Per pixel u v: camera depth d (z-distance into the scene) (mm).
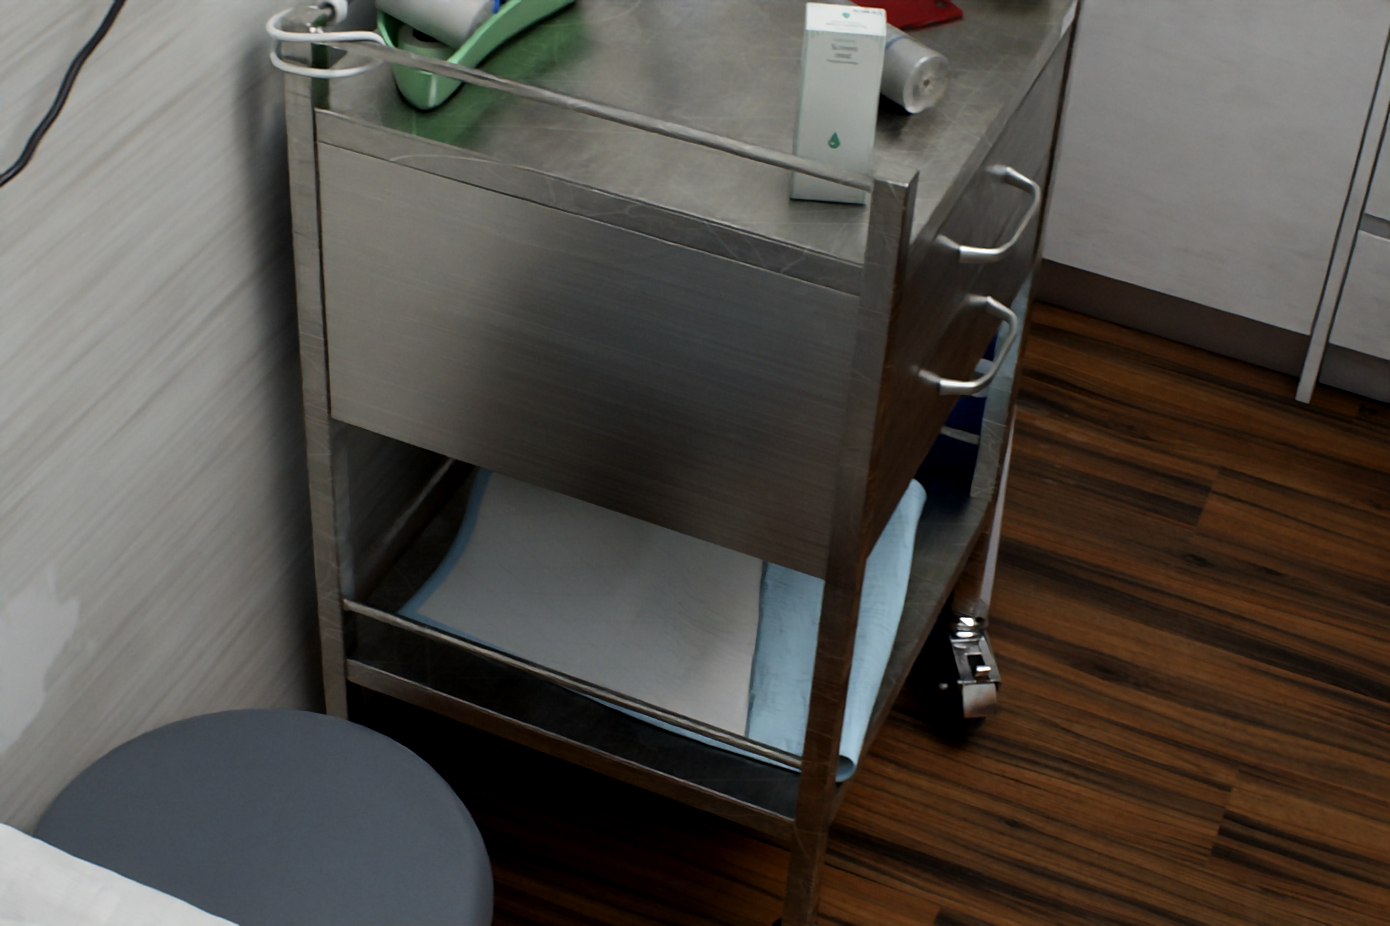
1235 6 2571
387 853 1533
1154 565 2590
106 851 1516
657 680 1986
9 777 1622
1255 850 2261
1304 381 2831
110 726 1747
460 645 1931
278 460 1890
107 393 1598
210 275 1688
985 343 1929
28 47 1380
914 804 2285
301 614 2024
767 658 2022
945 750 2346
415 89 1624
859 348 1563
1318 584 2582
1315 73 2579
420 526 2226
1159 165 2736
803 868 1911
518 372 1710
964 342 1835
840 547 1679
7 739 1603
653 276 1603
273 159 1725
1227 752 2366
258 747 1602
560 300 1651
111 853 1515
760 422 1643
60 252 1486
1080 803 2299
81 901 1036
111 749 1759
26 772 1643
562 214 1603
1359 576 2597
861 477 1631
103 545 1656
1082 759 2347
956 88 1714
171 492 1731
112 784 1568
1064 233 2848
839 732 1816
